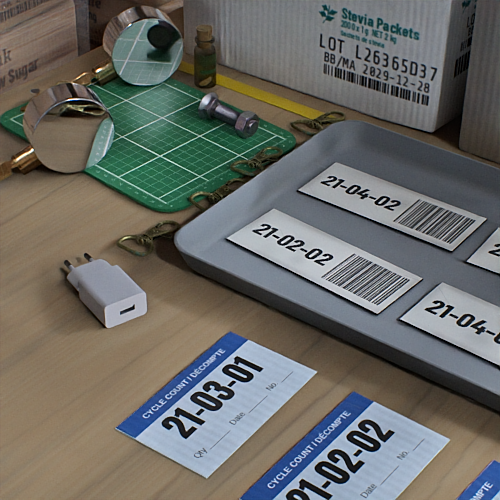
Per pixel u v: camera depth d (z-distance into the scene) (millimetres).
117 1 1762
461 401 820
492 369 844
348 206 1010
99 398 819
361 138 1092
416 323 881
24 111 1142
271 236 972
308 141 1060
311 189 1031
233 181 1041
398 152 1074
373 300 904
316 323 872
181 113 1141
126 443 784
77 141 1036
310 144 1062
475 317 888
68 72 1219
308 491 749
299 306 869
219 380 834
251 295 903
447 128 1132
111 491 749
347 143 1092
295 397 822
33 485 753
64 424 798
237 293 918
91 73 1177
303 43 1153
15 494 747
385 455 776
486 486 754
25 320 888
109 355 857
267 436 791
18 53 1533
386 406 816
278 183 1032
